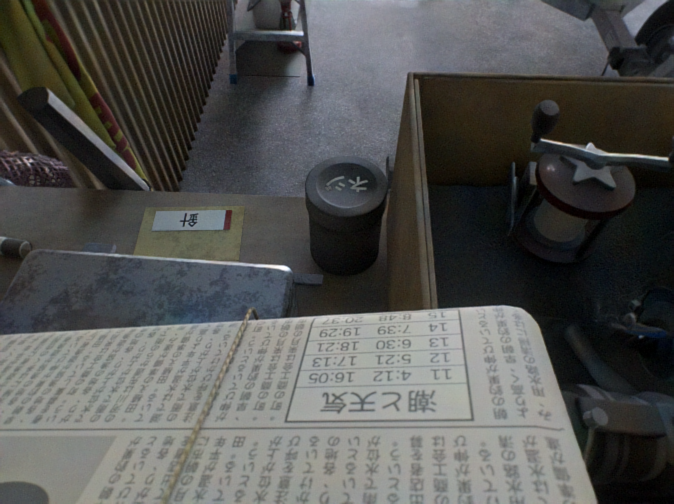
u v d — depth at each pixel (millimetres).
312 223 421
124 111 1529
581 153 294
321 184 405
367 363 173
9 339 233
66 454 163
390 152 2166
